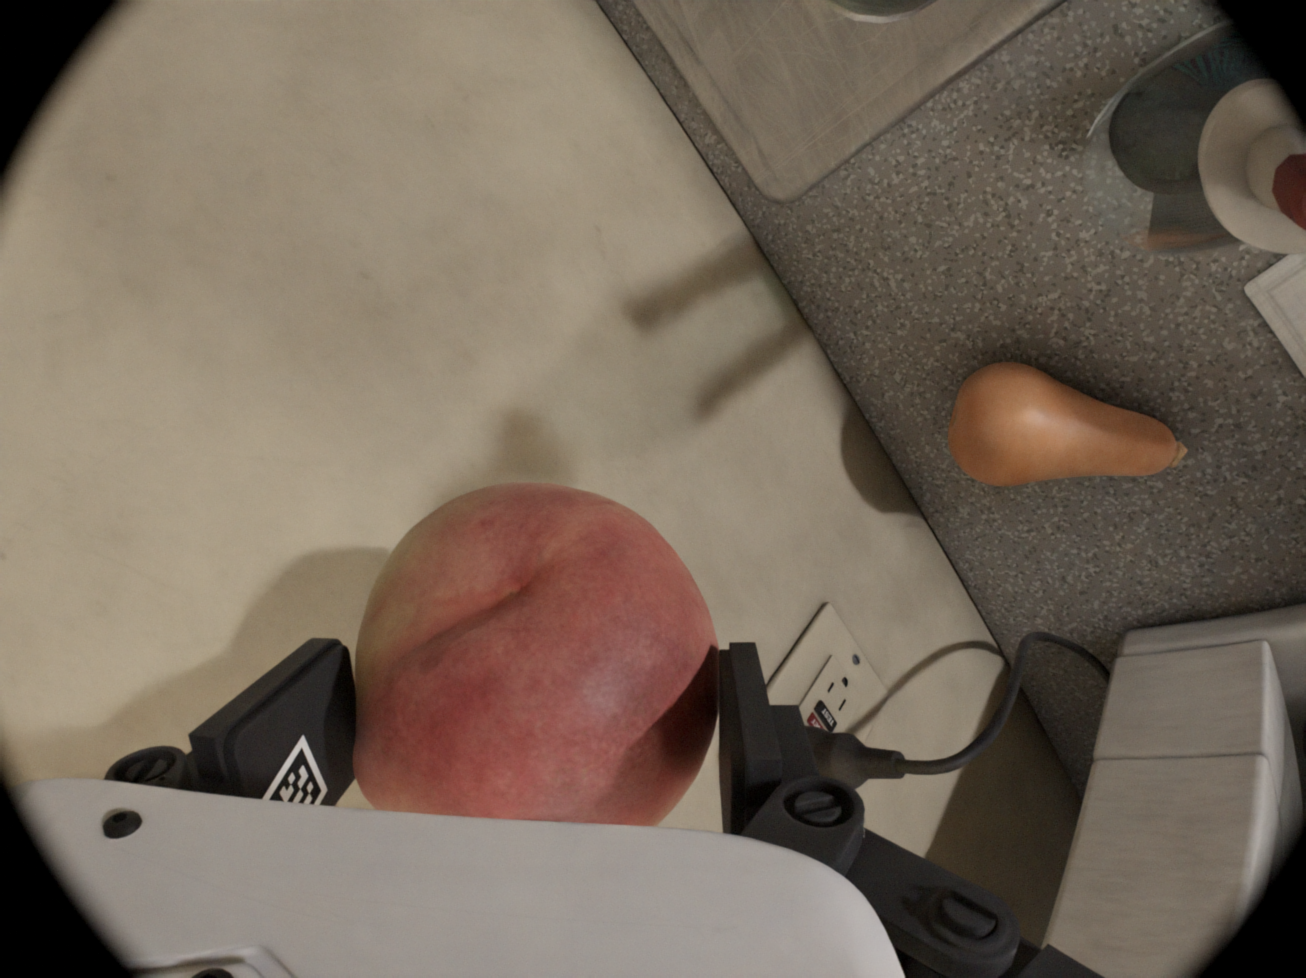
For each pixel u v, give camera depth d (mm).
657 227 365
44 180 184
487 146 307
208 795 60
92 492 177
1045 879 431
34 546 164
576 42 370
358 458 231
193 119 223
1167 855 247
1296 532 299
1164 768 286
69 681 161
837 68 329
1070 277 316
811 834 75
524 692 100
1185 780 272
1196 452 317
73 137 192
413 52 295
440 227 279
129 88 209
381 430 239
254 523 205
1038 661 449
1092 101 269
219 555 196
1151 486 341
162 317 202
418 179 278
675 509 315
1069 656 431
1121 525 363
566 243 320
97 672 166
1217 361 290
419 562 119
